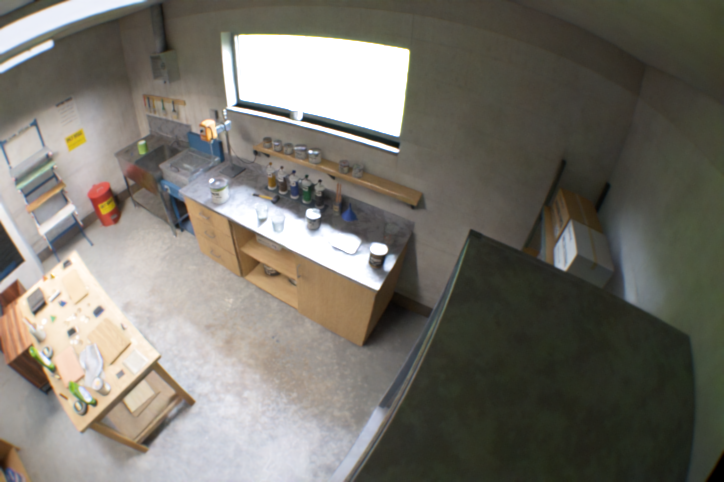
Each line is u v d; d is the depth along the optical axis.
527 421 0.299
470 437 0.303
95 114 3.259
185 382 2.214
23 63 2.059
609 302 0.424
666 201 0.550
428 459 0.290
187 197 2.686
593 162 1.188
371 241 2.203
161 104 3.305
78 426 1.084
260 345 2.529
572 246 0.974
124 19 2.834
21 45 1.051
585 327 0.396
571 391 0.312
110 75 3.208
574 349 0.369
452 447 0.297
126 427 1.634
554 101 1.195
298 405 2.113
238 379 2.274
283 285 2.903
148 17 2.589
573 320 0.414
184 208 3.665
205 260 3.286
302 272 2.279
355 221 2.370
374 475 0.282
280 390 2.212
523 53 1.172
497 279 0.512
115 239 3.526
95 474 1.400
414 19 1.427
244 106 2.664
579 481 0.186
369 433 1.237
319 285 2.247
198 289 2.982
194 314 2.751
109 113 3.441
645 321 0.356
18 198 2.610
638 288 0.645
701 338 0.201
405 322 2.672
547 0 0.613
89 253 3.319
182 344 2.494
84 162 3.371
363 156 2.181
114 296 2.846
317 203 2.445
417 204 2.130
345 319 2.307
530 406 0.316
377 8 1.503
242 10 1.994
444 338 0.431
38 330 1.425
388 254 2.103
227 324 2.683
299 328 2.665
